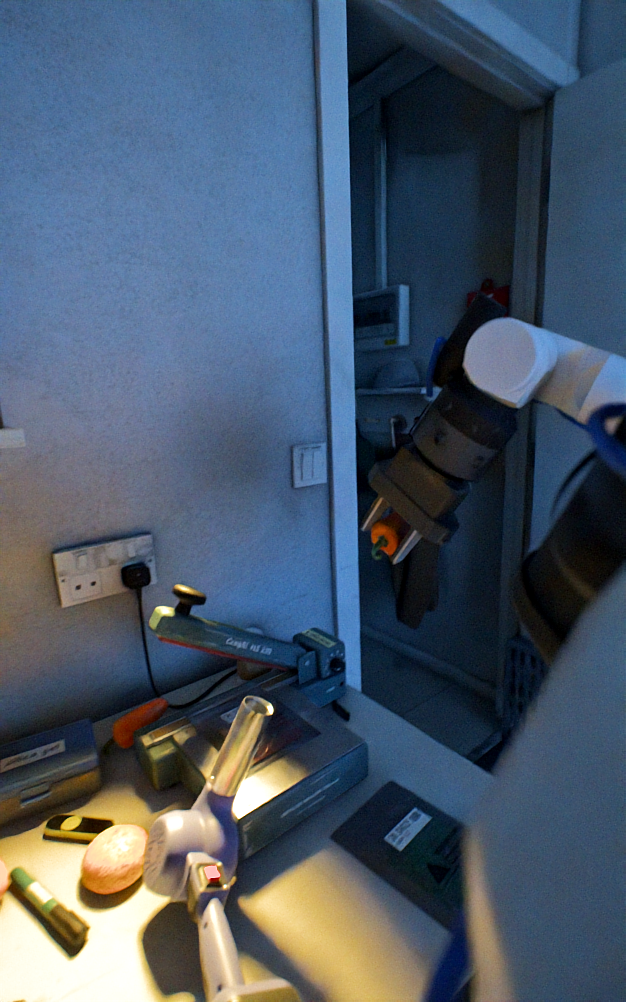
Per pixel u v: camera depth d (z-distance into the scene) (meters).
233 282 0.904
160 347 0.839
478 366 0.462
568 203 1.440
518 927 0.069
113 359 0.796
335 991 0.446
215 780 0.536
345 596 1.172
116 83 0.744
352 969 0.462
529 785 0.084
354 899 0.526
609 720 0.079
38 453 0.749
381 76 1.972
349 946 0.482
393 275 2.135
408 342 2.122
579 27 1.461
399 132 1.995
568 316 1.491
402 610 2.109
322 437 1.084
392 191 2.068
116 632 0.862
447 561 2.160
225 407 0.930
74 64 0.708
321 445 1.074
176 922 0.508
